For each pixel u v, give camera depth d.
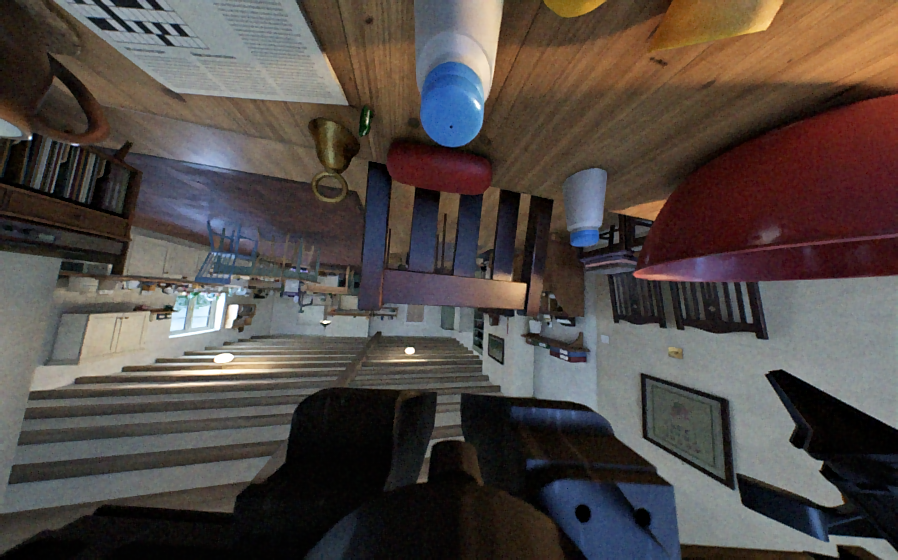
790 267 0.297
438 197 0.392
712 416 1.439
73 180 1.120
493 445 0.064
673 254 0.239
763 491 0.209
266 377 3.654
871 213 0.144
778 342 1.215
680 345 1.639
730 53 0.156
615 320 2.076
